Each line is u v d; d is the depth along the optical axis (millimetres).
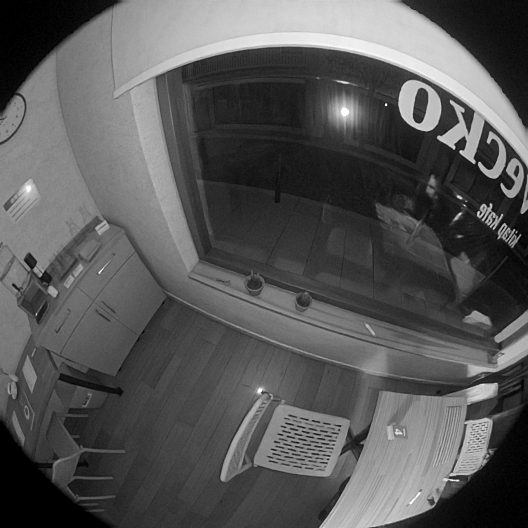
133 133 412
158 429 855
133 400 971
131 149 470
